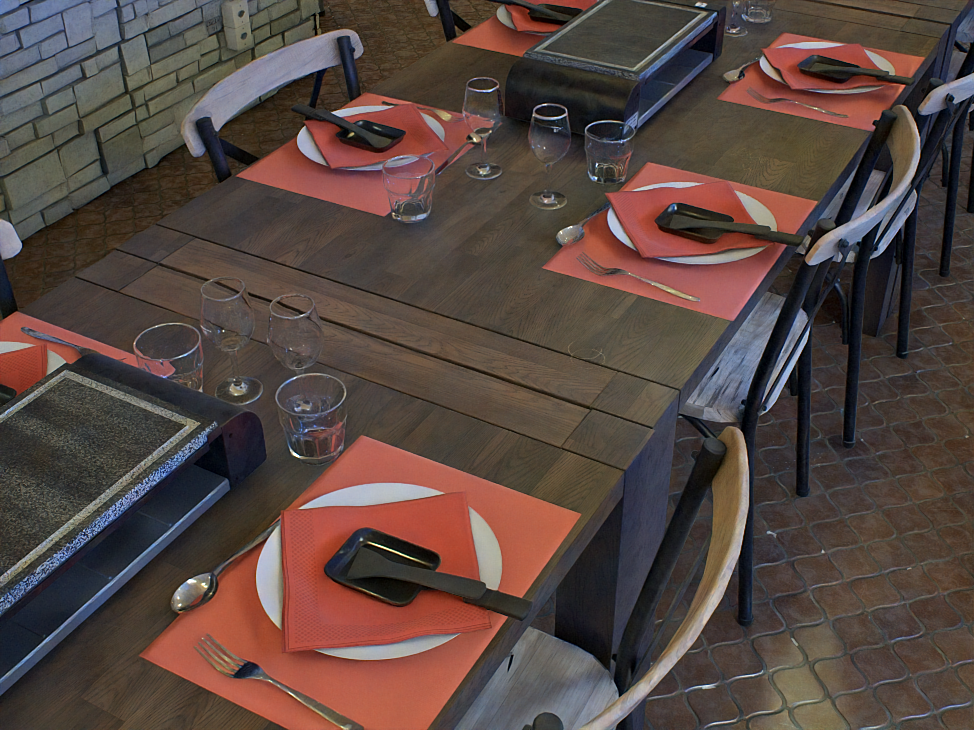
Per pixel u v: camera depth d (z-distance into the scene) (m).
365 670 1.202
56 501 1.233
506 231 1.908
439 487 1.421
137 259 1.845
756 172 2.067
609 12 2.369
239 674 1.193
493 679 1.581
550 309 1.726
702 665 2.186
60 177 3.488
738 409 2.039
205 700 1.173
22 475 1.266
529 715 1.534
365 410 1.540
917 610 2.289
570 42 2.242
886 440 2.698
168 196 3.646
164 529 1.323
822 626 2.260
